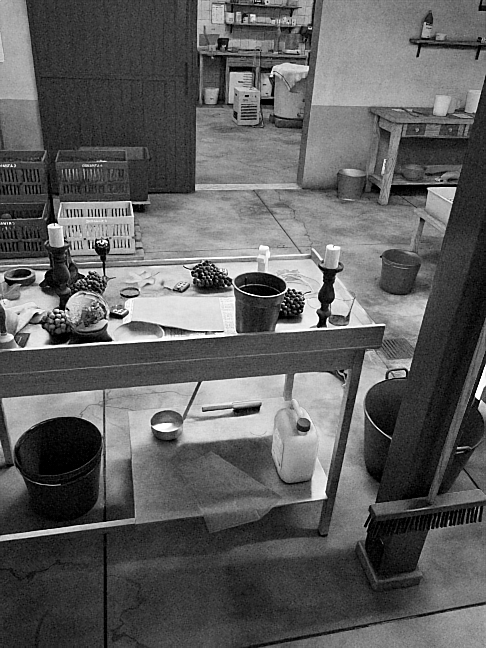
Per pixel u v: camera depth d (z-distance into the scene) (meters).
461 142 6.057
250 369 1.623
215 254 4.331
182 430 2.259
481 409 2.822
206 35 9.577
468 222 1.298
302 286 1.953
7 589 1.853
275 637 1.761
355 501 2.258
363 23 5.226
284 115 8.659
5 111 4.975
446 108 5.324
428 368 1.510
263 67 10.045
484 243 1.275
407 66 5.517
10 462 2.315
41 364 1.436
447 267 1.393
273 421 2.337
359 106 5.620
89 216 4.091
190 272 2.004
